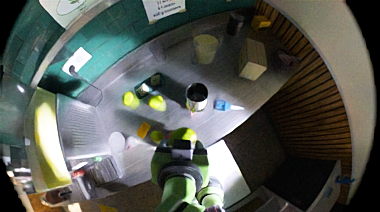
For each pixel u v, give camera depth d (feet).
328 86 1.226
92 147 1.225
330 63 0.969
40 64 0.379
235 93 1.760
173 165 0.464
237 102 1.723
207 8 1.686
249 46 1.451
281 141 4.005
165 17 1.513
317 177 1.395
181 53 2.011
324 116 1.559
